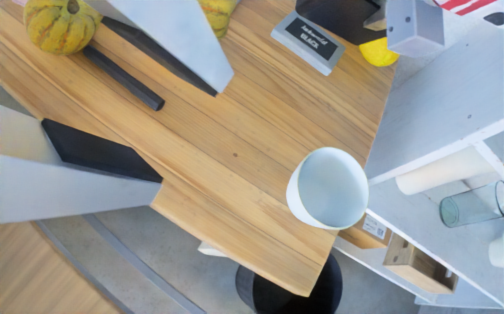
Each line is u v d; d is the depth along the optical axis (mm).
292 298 993
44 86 280
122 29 52
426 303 1090
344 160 291
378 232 906
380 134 629
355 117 398
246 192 311
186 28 55
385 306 1117
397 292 1159
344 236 995
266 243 297
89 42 316
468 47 445
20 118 52
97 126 285
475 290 892
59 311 208
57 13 231
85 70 302
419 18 217
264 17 417
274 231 304
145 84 320
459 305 917
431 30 220
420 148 441
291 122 361
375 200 671
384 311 1107
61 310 209
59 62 295
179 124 315
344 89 411
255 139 337
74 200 54
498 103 304
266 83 371
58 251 235
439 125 422
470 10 182
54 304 209
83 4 263
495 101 312
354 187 293
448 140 378
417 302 1145
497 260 702
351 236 960
